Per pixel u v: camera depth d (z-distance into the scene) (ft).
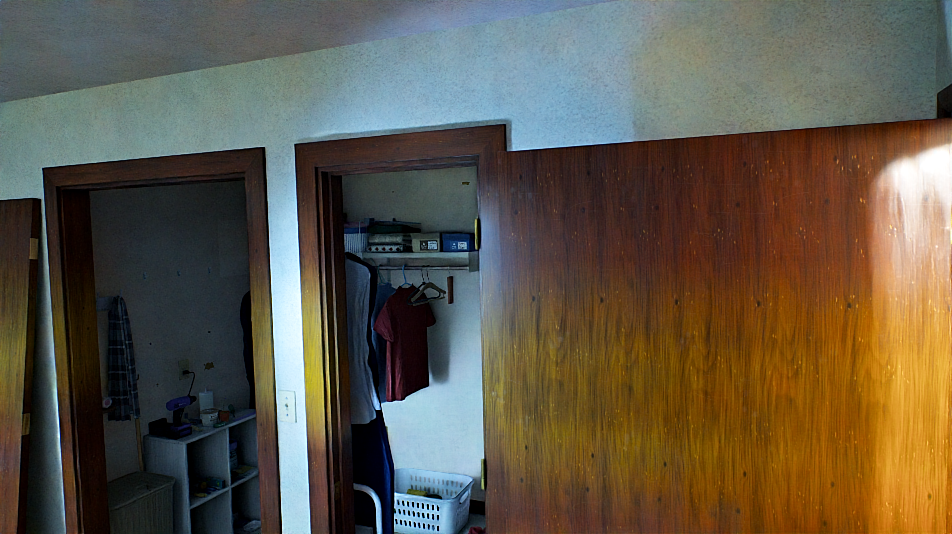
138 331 11.203
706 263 4.828
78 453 8.876
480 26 6.084
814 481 4.628
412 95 6.424
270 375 7.337
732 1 5.196
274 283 7.289
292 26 6.038
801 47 5.019
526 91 5.943
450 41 6.219
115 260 10.797
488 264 6.157
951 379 4.378
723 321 4.806
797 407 4.641
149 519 10.146
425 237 12.128
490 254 6.142
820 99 4.990
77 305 8.857
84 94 8.356
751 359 4.745
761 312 4.697
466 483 13.119
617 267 5.099
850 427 4.513
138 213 11.203
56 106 8.592
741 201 4.702
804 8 4.994
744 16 5.167
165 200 11.720
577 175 5.181
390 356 11.895
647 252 4.998
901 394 4.376
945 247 4.222
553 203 5.277
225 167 7.406
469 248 11.877
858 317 4.450
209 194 12.673
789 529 4.716
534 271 5.382
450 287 12.056
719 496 4.899
